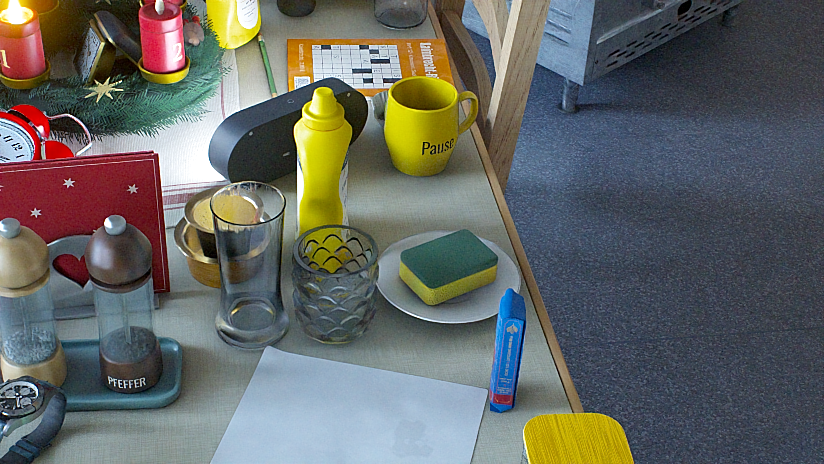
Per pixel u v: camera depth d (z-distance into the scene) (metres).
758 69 3.213
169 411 1.136
